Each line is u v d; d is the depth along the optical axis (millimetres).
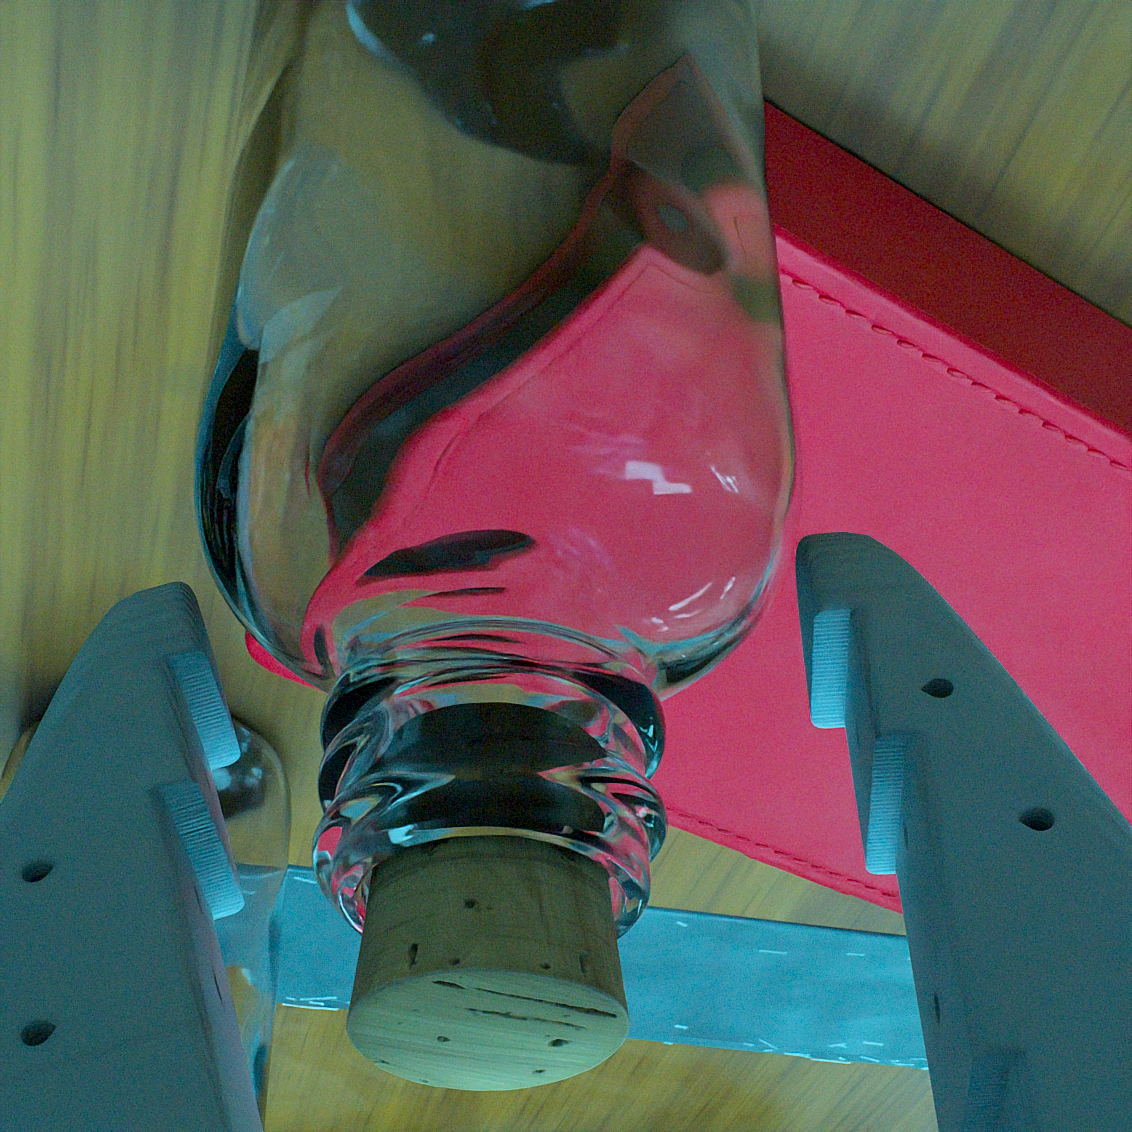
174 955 97
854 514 197
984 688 105
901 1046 343
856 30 173
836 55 175
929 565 204
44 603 241
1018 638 214
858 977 322
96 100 179
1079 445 189
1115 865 96
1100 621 212
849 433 187
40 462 220
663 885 298
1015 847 97
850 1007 331
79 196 189
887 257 177
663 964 318
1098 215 190
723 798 241
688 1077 410
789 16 172
